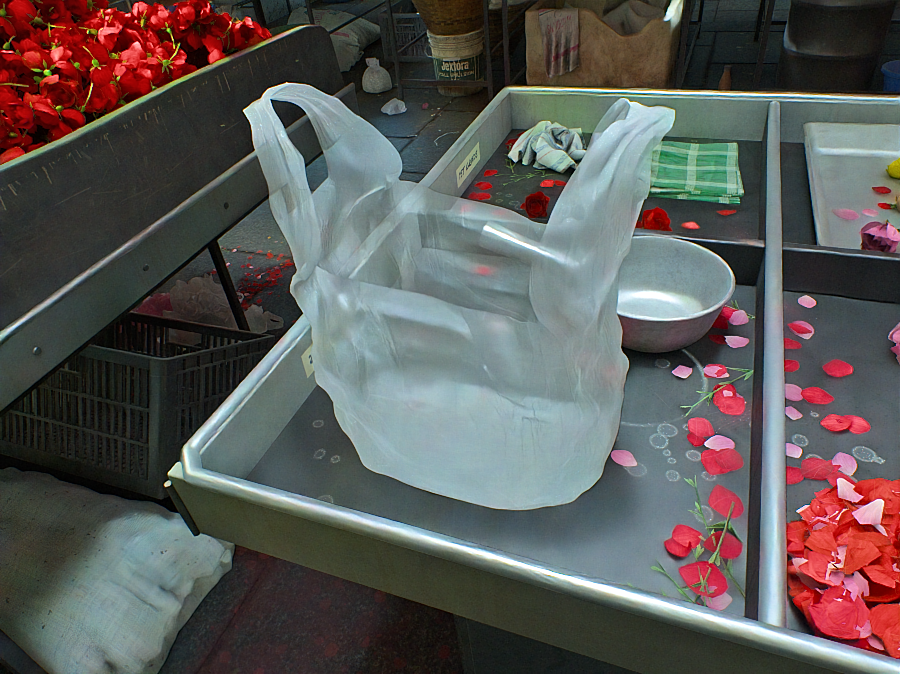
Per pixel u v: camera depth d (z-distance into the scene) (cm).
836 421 47.2
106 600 112.7
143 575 118.6
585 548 41.3
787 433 47.0
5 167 65.5
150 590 118.3
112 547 118.2
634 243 59.7
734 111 85.1
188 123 86.8
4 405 67.6
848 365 51.5
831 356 52.8
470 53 339.3
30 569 113.5
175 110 84.3
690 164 81.2
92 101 77.8
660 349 53.1
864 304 57.6
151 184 82.6
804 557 37.7
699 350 54.9
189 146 87.5
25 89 75.5
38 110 72.3
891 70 291.3
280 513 39.8
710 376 52.2
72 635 110.1
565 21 306.7
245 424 47.4
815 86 292.9
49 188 69.9
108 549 118.1
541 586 33.9
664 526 42.0
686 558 40.1
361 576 41.2
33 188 68.2
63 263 72.8
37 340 69.9
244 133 97.3
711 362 53.6
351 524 37.3
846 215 69.1
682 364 53.7
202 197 89.5
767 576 33.2
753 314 58.0
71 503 123.1
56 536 119.9
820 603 35.2
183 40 96.2
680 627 31.8
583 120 92.9
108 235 77.7
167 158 84.3
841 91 279.2
